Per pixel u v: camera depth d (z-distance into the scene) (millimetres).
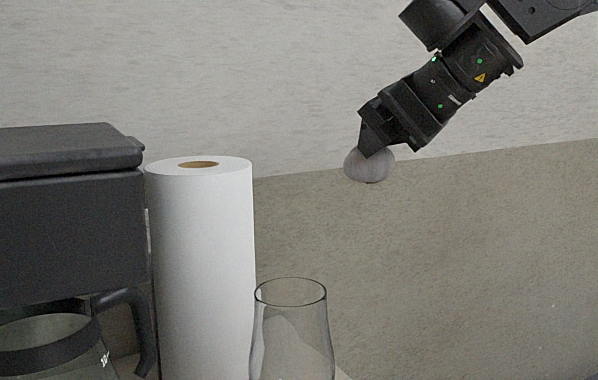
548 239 1178
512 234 1114
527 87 1045
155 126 710
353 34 829
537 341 1237
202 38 717
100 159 384
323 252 887
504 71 519
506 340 1179
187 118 729
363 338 970
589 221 1240
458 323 1089
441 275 1036
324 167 854
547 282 1209
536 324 1221
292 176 828
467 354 1123
